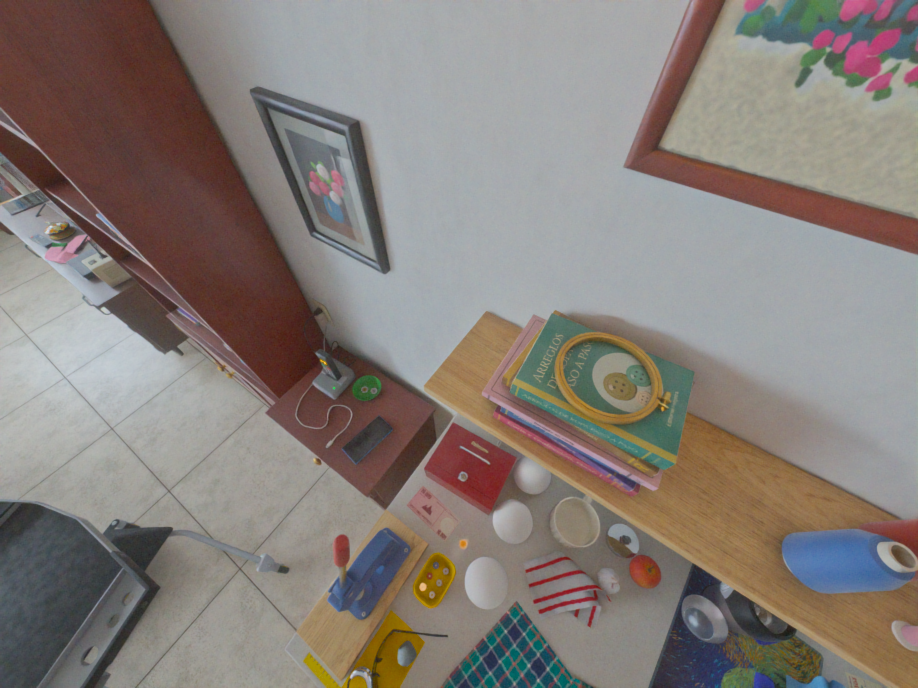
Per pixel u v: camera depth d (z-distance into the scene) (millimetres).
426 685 711
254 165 786
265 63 544
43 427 1866
